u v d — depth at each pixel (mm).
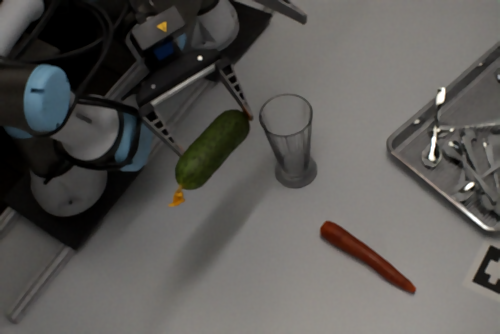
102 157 1035
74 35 2444
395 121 1255
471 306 1050
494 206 1124
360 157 1225
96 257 1194
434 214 1145
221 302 1118
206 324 1101
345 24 1397
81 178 1184
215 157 963
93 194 1209
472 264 1087
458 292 1066
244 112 1022
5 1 959
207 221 1201
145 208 1233
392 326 1054
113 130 1020
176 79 1010
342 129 1262
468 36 1337
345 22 1399
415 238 1127
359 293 1092
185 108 1314
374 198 1178
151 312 1125
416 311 1061
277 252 1151
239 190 1225
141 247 1192
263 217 1190
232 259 1156
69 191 1187
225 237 1180
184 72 1011
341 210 1175
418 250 1115
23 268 1202
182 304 1125
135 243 1198
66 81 874
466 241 1110
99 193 1222
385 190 1183
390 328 1053
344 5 1425
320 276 1118
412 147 1219
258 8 1454
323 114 1285
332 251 1138
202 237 1186
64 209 1199
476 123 1214
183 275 1153
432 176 1182
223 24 1343
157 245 1190
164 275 1158
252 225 1185
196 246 1179
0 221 1239
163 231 1203
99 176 1216
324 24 1404
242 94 1013
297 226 1172
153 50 971
